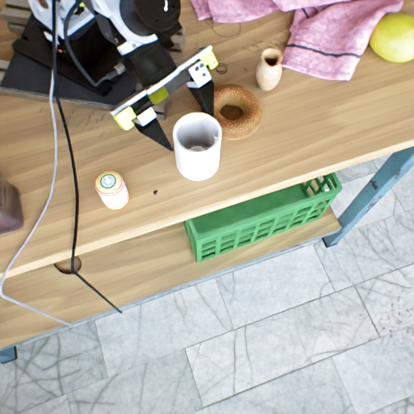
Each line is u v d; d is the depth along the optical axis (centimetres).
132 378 128.6
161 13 46.0
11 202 59.9
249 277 141.6
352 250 146.1
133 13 45.5
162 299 138.0
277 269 142.9
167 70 54.3
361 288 141.0
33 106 70.9
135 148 68.2
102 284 119.7
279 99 72.6
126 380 128.4
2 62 69.1
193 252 124.0
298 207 108.5
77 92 66.5
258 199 130.6
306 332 135.0
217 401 126.8
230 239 113.1
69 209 63.8
